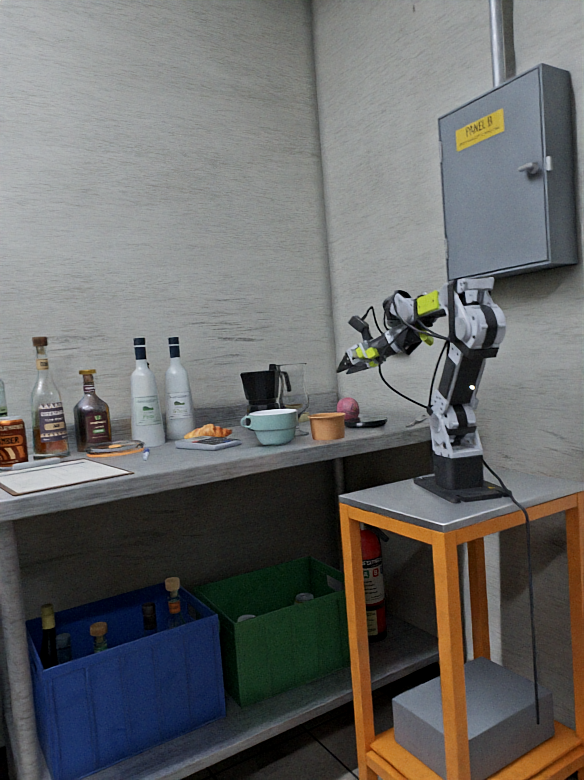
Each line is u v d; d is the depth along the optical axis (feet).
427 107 5.383
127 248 5.692
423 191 5.528
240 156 6.306
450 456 3.950
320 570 6.013
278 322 6.580
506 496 3.802
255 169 6.402
